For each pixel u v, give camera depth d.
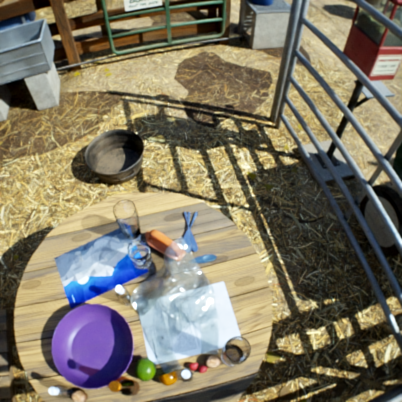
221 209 1.933
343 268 1.701
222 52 2.905
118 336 0.949
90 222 1.181
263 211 1.919
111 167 2.122
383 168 1.256
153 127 2.332
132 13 2.440
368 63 1.307
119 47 3.014
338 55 1.351
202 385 0.869
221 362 0.906
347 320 1.539
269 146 2.210
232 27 3.209
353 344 1.465
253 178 2.053
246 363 0.901
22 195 2.020
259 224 1.871
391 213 1.521
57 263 1.089
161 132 2.301
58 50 2.668
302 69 2.754
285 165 2.114
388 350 1.432
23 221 1.908
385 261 1.380
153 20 3.343
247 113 2.400
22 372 1.409
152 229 1.161
